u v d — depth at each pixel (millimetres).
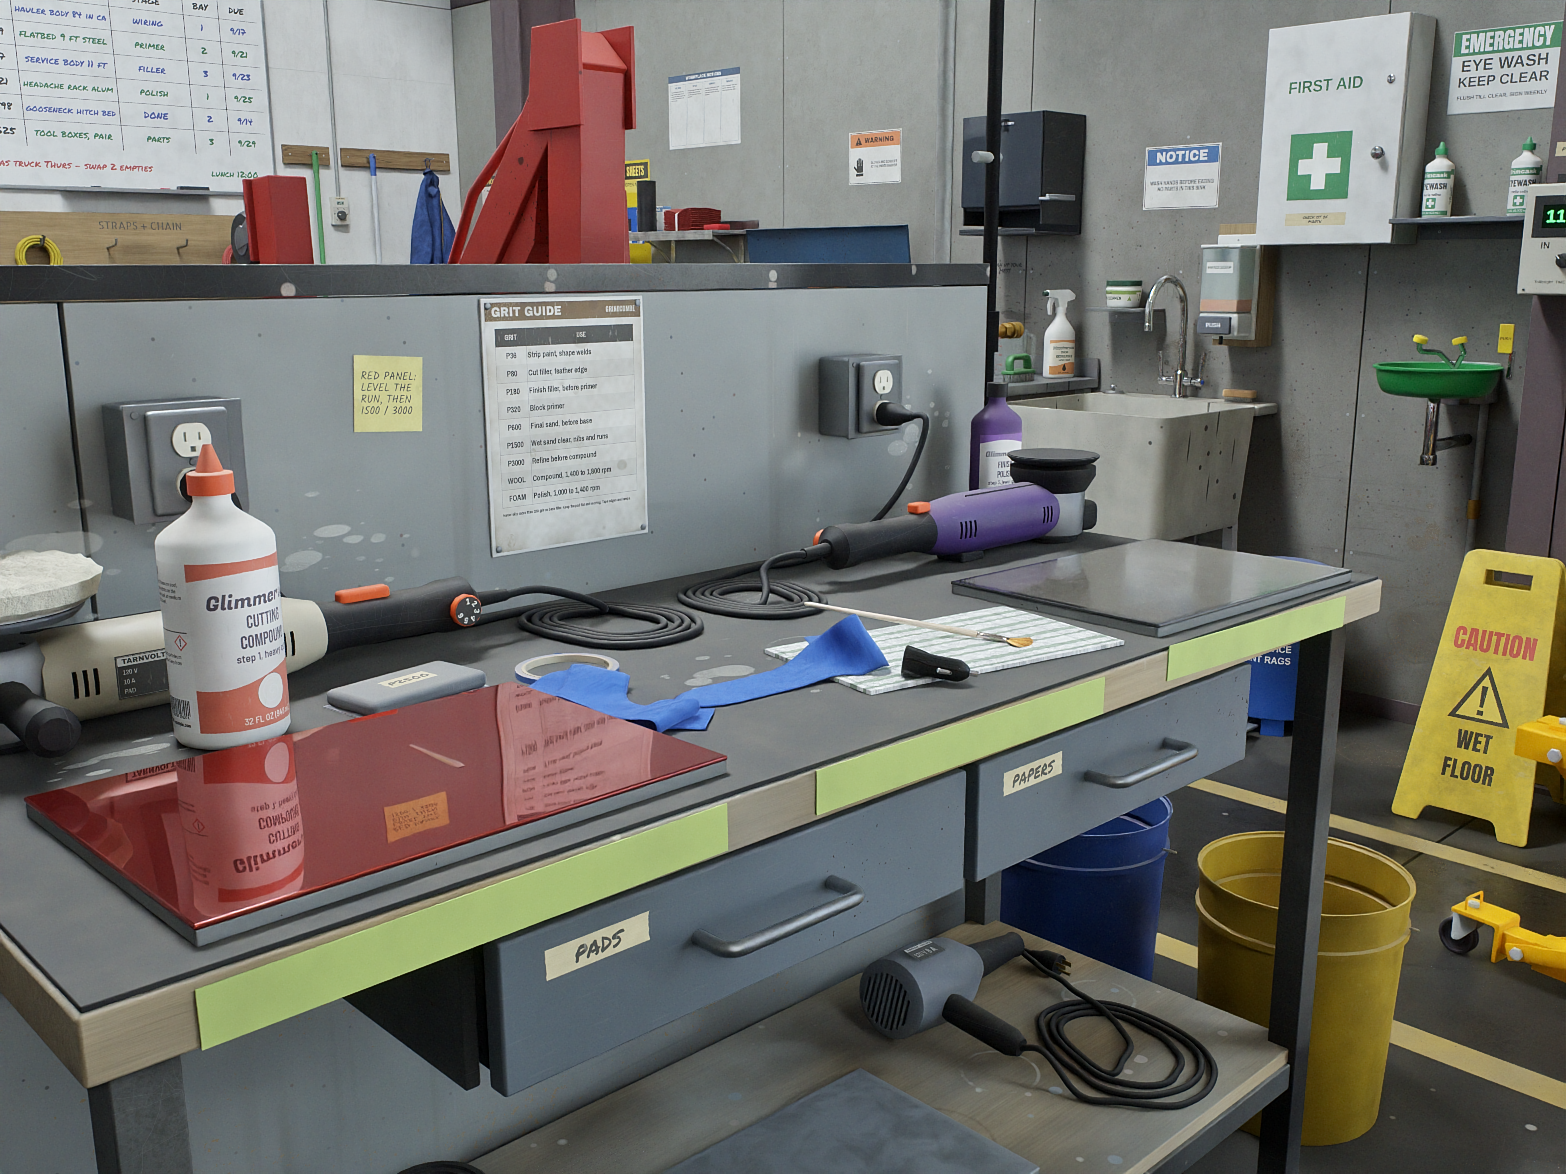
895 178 5023
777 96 5373
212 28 6080
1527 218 3191
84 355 1256
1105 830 2549
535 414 1585
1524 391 3366
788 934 1068
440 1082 1645
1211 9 4089
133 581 1316
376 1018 1052
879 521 1723
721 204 5686
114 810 959
